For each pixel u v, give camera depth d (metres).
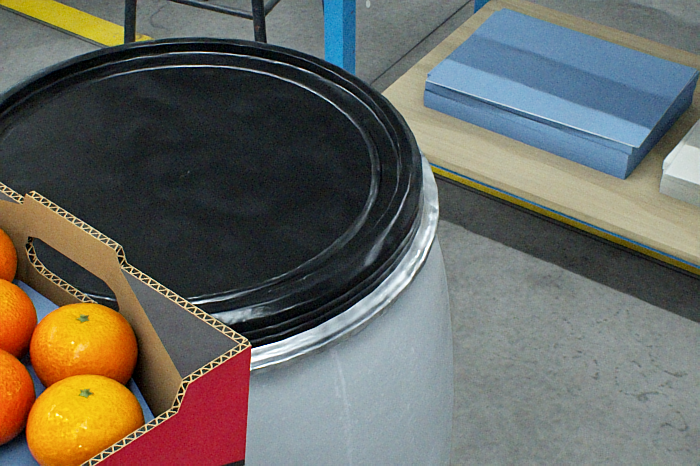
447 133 2.543
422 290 1.237
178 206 1.211
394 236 1.168
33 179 1.242
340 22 2.432
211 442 0.809
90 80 1.359
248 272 1.144
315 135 1.290
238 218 1.198
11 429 0.774
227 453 0.828
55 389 0.767
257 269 1.147
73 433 0.747
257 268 1.148
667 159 2.369
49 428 0.751
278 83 1.356
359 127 1.297
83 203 1.215
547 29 2.671
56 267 1.151
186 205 1.212
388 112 1.296
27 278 0.927
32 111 1.320
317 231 1.184
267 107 1.325
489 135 2.538
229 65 1.378
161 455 0.776
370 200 1.212
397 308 1.200
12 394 0.771
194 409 0.781
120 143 1.282
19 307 0.830
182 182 1.237
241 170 1.250
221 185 1.233
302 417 1.155
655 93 2.504
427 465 1.317
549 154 2.492
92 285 1.134
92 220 1.197
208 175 1.245
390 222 1.173
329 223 1.192
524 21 2.694
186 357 0.784
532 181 2.433
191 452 0.798
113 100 1.336
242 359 0.796
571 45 2.628
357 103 1.329
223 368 0.786
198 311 0.819
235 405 0.812
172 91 1.347
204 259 1.157
